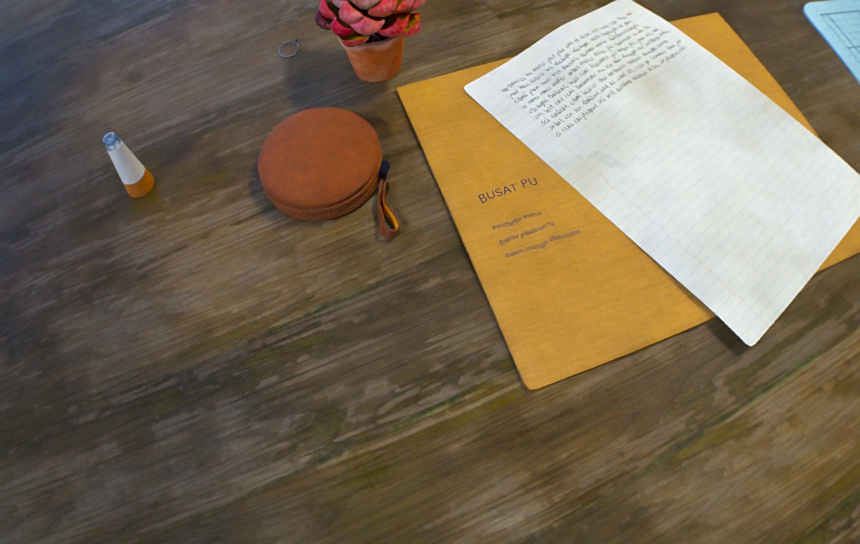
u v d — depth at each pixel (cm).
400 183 47.5
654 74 51.2
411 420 39.1
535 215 45.2
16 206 48.5
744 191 45.5
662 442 37.7
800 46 54.0
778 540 34.1
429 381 40.3
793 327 40.7
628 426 38.3
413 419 39.2
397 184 47.4
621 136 47.8
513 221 45.1
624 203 45.2
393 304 42.9
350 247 45.1
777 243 43.3
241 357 41.5
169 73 54.6
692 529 35.0
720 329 41.0
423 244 45.0
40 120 53.1
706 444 37.4
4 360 41.7
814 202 45.0
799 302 41.6
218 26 57.3
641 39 53.5
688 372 39.7
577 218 45.0
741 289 41.1
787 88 51.3
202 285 44.1
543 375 39.7
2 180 50.0
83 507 36.7
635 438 37.9
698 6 56.5
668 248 43.2
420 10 56.7
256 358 41.4
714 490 36.0
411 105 50.5
